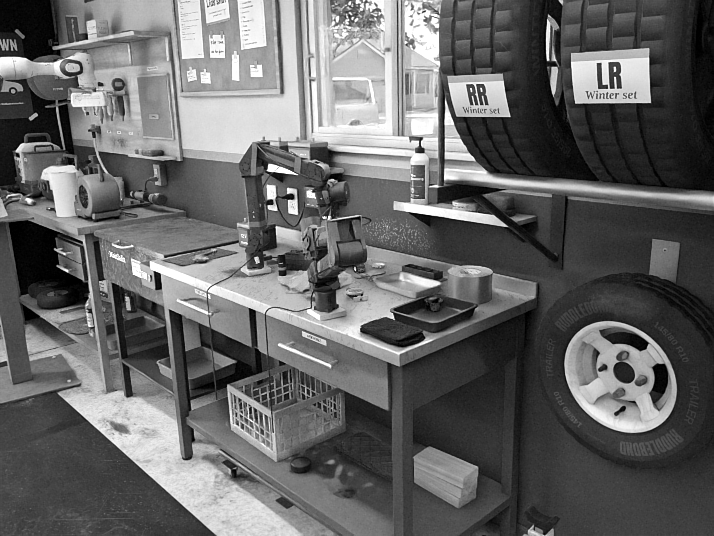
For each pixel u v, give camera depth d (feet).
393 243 7.906
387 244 7.987
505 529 7.158
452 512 6.775
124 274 9.849
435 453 7.191
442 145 4.819
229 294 7.028
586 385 5.581
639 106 3.426
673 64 3.235
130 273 9.671
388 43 7.494
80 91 12.233
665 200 3.795
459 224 7.092
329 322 5.963
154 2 11.001
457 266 6.667
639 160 3.681
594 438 5.523
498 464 7.371
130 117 12.427
